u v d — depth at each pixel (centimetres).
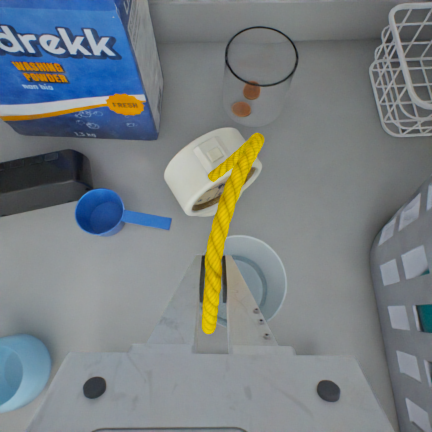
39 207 42.4
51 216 42.9
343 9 46.5
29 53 31.1
